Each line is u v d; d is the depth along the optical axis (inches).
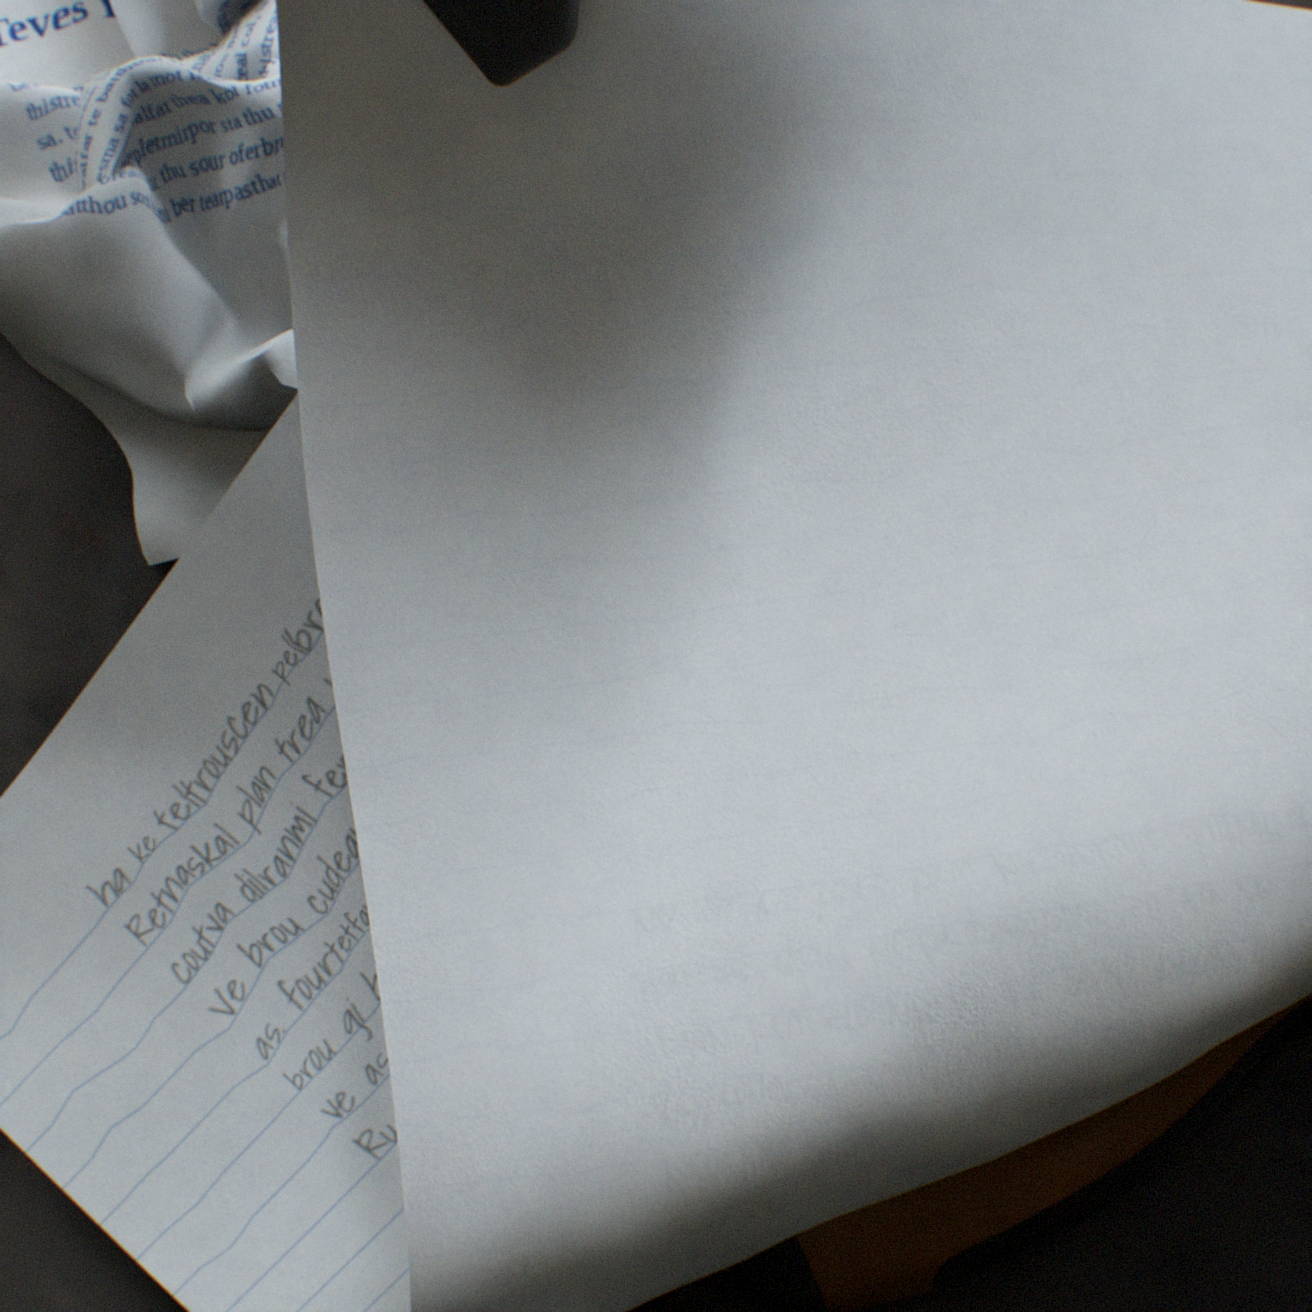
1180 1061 17.07
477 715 17.04
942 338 17.97
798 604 17.38
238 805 19.11
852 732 17.09
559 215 17.56
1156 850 16.94
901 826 16.87
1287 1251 18.63
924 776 17.00
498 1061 16.26
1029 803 16.97
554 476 17.49
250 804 19.09
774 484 17.60
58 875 19.24
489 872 16.69
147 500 20.35
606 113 17.39
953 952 16.61
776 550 17.48
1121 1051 16.86
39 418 20.76
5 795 19.40
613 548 17.41
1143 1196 18.76
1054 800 16.99
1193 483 17.90
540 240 17.57
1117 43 18.88
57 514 20.49
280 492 19.08
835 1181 16.54
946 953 16.61
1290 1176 18.80
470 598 17.26
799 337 17.81
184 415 19.52
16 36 21.82
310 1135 18.49
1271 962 17.04
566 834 16.79
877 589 17.44
